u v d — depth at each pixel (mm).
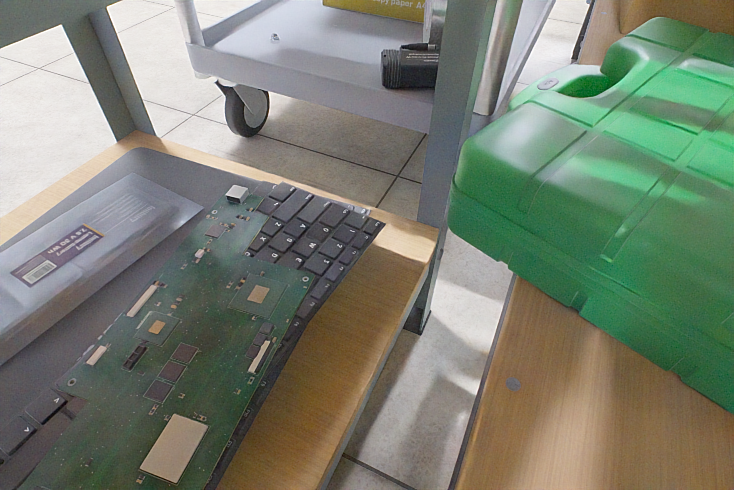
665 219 203
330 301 343
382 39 665
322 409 284
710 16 491
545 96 281
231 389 258
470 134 497
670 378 224
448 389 442
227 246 336
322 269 324
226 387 258
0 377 269
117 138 486
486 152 238
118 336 280
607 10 591
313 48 637
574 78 350
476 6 266
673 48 341
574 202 213
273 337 282
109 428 241
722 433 206
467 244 581
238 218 357
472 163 242
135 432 240
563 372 225
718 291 182
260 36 662
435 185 372
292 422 278
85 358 266
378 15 730
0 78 862
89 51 426
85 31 416
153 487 221
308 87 550
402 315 340
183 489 221
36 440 237
